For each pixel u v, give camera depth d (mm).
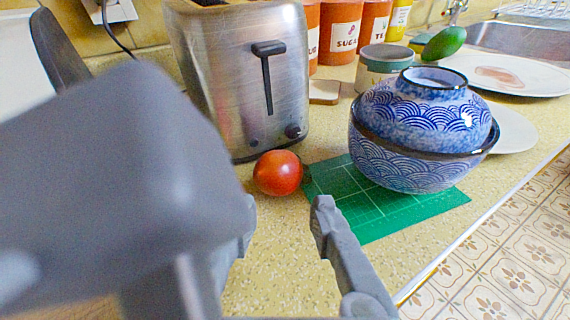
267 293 201
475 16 992
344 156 331
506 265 1068
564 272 1037
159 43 506
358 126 231
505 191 275
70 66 314
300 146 358
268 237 242
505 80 491
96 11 399
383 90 231
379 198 272
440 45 560
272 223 255
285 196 283
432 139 194
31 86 248
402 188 233
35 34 263
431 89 198
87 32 437
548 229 1195
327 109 442
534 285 1001
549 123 377
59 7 401
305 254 226
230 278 212
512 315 923
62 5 402
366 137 224
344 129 388
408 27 886
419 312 941
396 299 193
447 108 197
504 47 913
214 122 283
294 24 250
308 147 355
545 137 350
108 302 185
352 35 574
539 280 1015
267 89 270
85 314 179
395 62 405
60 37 335
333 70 595
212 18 215
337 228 144
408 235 237
